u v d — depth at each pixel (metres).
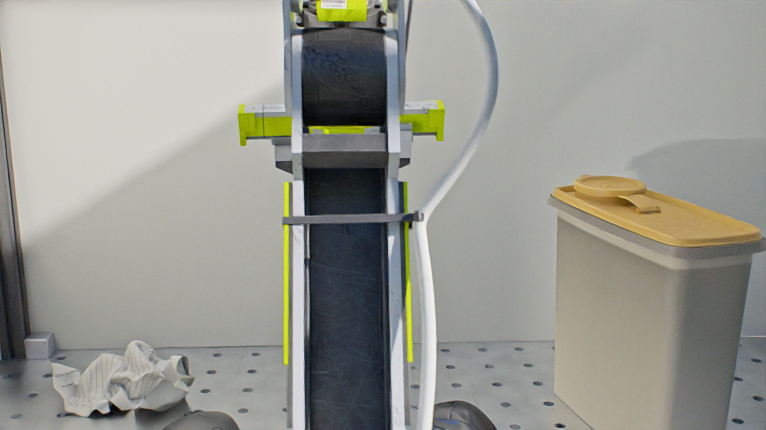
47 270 1.087
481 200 1.099
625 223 0.807
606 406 0.882
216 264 1.099
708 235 0.780
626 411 0.848
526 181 1.097
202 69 1.037
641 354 0.814
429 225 1.103
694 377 0.790
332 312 0.480
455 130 1.075
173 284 1.102
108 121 1.045
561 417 0.940
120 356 1.021
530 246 1.119
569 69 1.065
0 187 1.027
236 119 1.054
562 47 1.057
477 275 1.125
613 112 1.082
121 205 1.072
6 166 1.029
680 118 1.089
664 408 0.796
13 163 1.050
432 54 1.049
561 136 1.085
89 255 1.085
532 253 1.122
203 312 1.114
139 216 1.077
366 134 0.454
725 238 0.753
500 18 1.044
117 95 1.038
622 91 1.076
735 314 0.787
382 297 0.483
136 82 1.036
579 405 0.937
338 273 0.485
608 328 0.861
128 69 1.031
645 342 0.806
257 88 1.046
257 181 1.075
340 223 0.490
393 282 0.454
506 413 0.948
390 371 0.469
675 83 1.077
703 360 0.788
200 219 1.083
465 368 1.065
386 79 0.462
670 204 0.900
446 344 1.140
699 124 1.093
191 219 1.082
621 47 1.062
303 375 0.465
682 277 0.758
